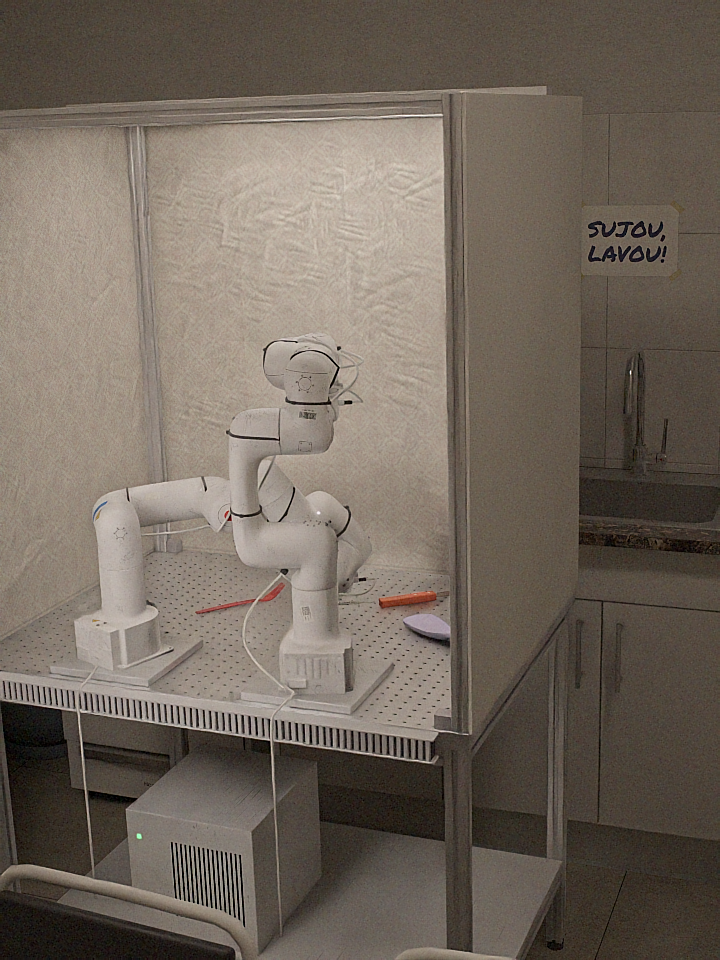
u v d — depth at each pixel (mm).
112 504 2503
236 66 3781
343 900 2879
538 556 2545
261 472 2519
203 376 3093
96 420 2950
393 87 3642
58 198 2763
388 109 2007
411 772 3464
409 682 2425
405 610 2784
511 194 2217
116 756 3673
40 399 2752
